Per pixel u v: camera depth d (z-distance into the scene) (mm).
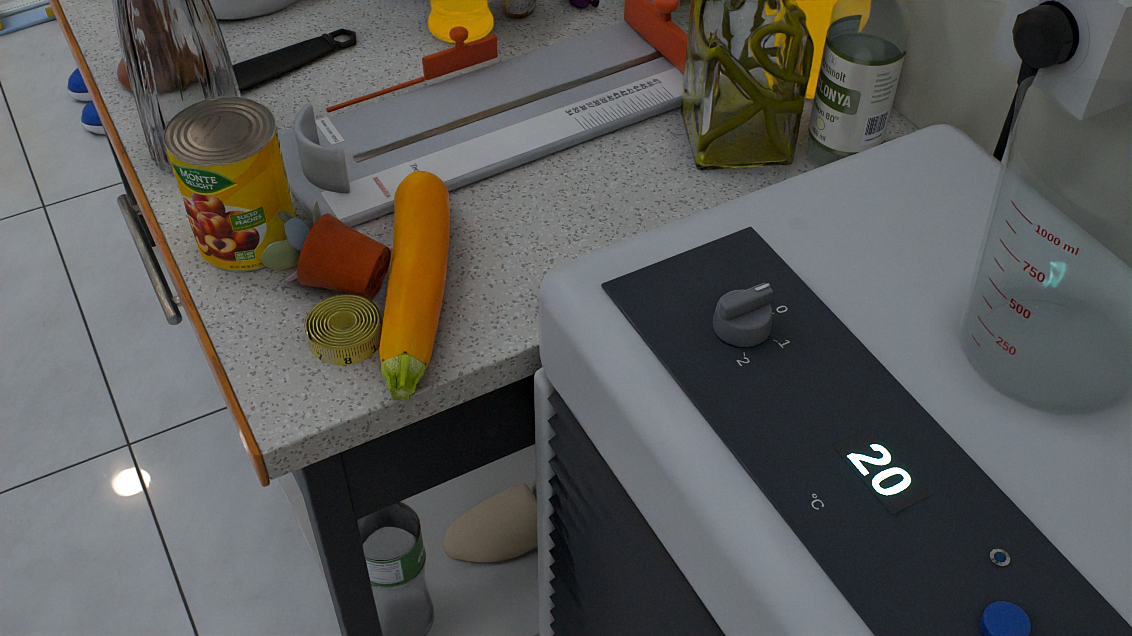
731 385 659
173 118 824
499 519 1282
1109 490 615
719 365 669
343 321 822
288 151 943
